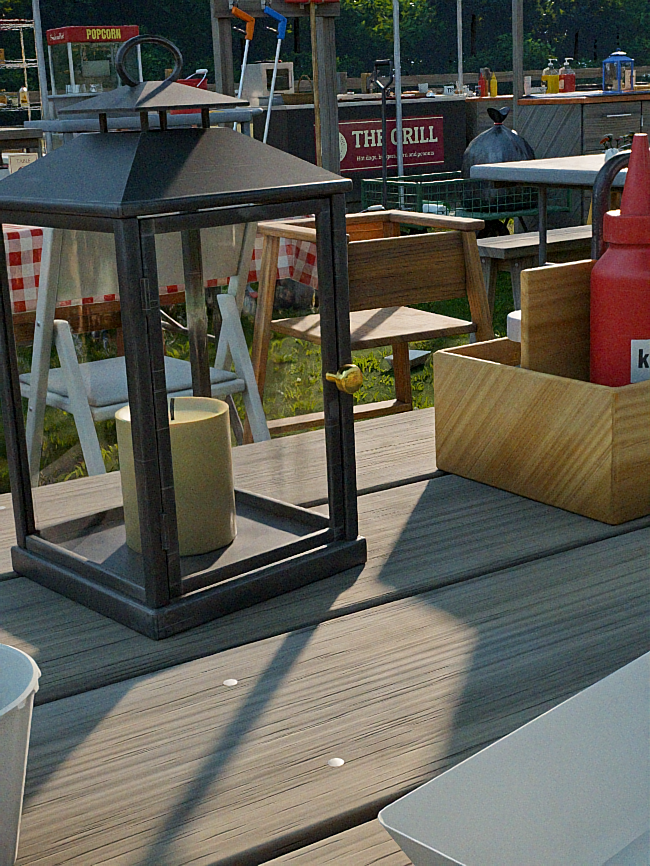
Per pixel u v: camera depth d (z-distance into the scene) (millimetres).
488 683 510
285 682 519
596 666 520
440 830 357
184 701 507
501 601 590
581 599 588
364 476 791
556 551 658
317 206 590
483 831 367
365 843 406
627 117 7054
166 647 557
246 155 580
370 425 910
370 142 10610
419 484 770
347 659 537
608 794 403
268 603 600
